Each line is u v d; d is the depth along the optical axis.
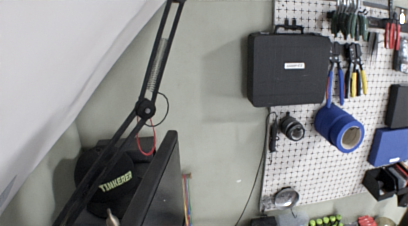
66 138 0.720
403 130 0.843
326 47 0.666
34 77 0.157
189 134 0.846
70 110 0.507
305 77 0.701
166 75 0.759
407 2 0.694
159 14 0.683
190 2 0.676
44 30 0.120
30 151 0.334
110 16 0.244
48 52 0.151
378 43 0.683
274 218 0.977
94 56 0.333
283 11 0.682
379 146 0.857
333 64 0.733
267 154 0.879
